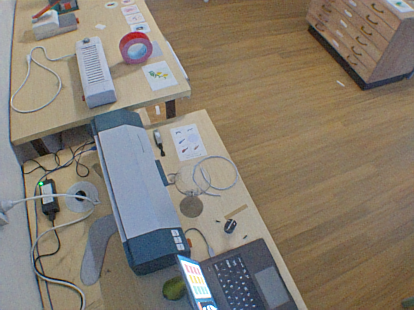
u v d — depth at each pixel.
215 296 0.846
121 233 0.808
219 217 0.992
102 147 0.939
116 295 0.842
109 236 0.935
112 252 0.911
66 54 1.250
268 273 0.888
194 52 2.606
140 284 0.864
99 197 1.009
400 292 1.574
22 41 1.303
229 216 0.995
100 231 0.942
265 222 1.804
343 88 2.467
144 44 1.157
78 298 0.828
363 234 1.775
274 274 0.886
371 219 1.832
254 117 2.237
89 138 1.818
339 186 1.955
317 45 2.772
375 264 1.671
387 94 2.471
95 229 0.944
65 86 1.145
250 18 2.949
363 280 1.619
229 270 0.889
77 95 1.120
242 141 2.115
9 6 1.379
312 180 1.972
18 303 0.682
